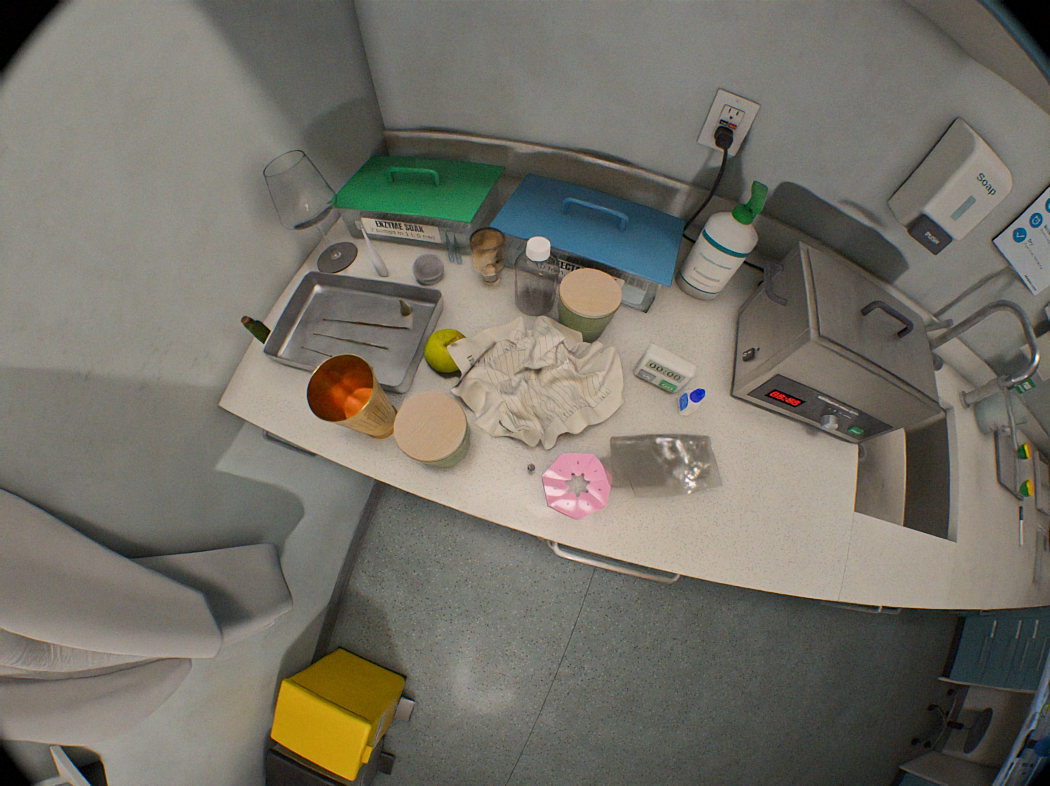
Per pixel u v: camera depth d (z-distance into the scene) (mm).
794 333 368
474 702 1067
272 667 748
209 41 167
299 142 428
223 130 286
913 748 742
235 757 506
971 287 384
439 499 457
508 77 454
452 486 463
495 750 994
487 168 540
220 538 539
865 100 254
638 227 501
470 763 966
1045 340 261
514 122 547
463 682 1094
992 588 374
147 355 324
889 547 436
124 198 203
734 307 574
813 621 1162
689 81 374
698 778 921
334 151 514
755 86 335
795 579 426
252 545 608
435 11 336
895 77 186
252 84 277
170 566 372
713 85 365
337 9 293
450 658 1125
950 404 540
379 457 472
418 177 531
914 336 343
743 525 454
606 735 1024
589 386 496
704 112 416
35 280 125
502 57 417
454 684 1090
